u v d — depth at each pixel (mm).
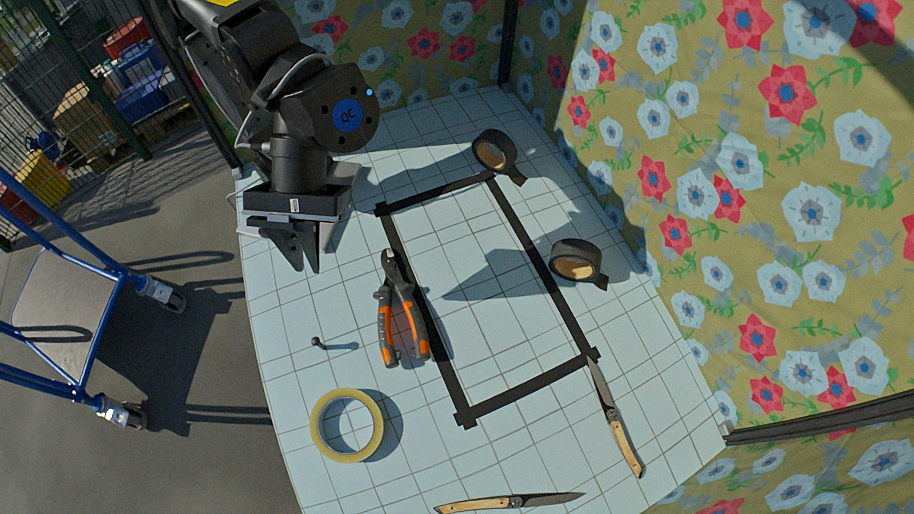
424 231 601
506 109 742
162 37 368
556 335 523
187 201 1607
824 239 243
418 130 709
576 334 523
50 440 974
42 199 1504
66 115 1314
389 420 467
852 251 214
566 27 504
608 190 590
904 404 156
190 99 481
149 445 1058
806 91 211
